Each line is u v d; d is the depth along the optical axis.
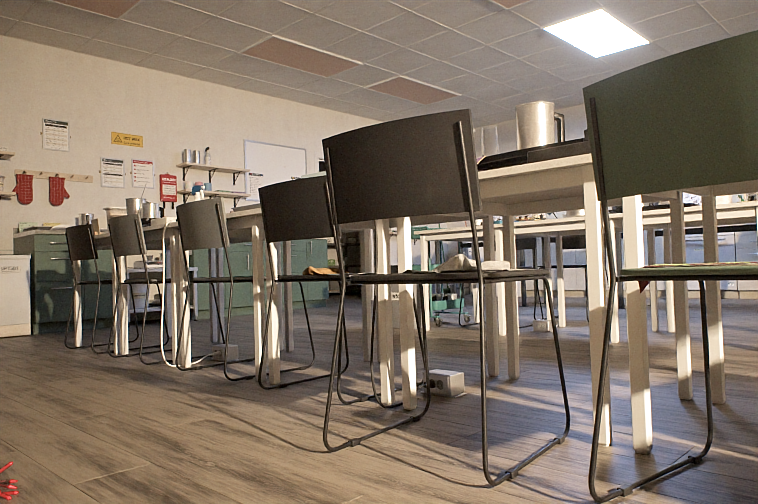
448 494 1.213
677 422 1.694
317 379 2.549
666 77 0.975
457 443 1.561
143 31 5.515
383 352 2.025
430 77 7.119
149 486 1.315
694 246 6.938
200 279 2.828
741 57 0.888
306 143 8.066
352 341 3.864
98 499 1.248
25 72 5.623
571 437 1.582
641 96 1.017
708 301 1.916
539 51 6.366
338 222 1.502
